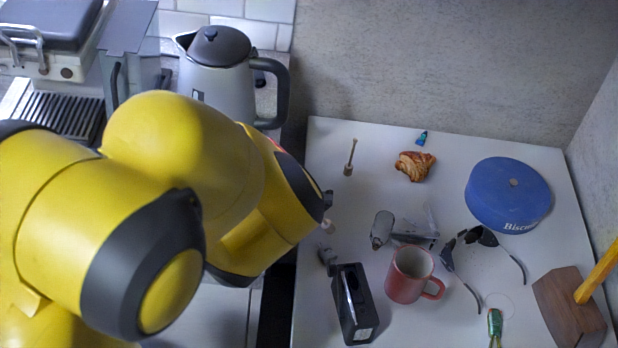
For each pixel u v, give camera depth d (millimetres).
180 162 489
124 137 490
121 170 458
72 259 405
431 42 1406
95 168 445
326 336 1145
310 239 1291
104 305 400
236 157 550
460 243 1335
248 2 1343
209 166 514
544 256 1339
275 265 2044
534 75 1458
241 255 796
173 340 1285
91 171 440
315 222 811
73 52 983
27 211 418
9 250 426
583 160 1525
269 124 1174
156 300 413
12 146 448
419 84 1495
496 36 1384
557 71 1445
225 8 1357
